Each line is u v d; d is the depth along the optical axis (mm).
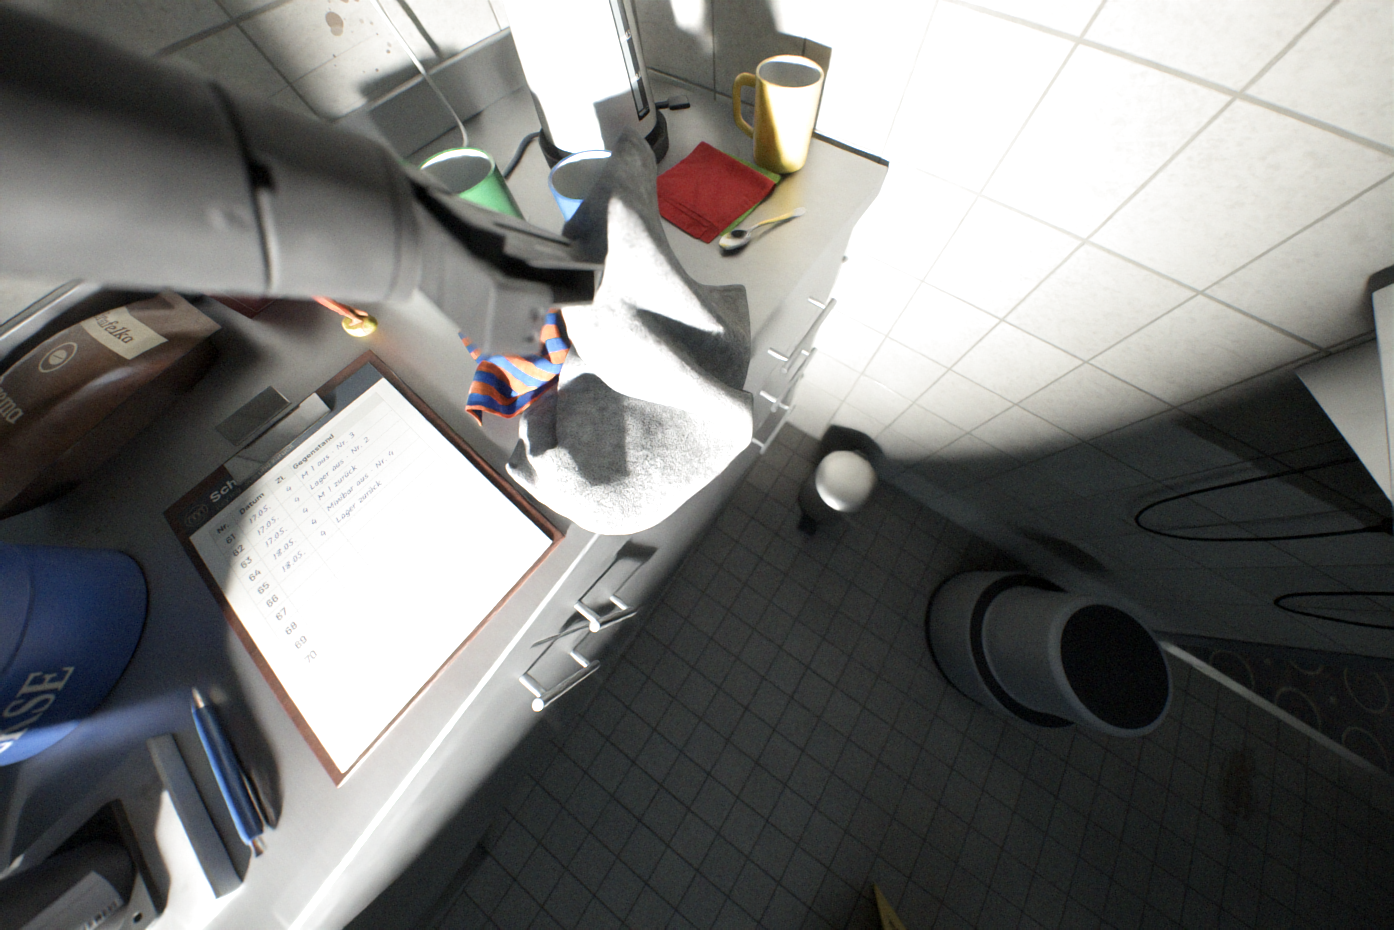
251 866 207
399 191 107
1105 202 382
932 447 940
